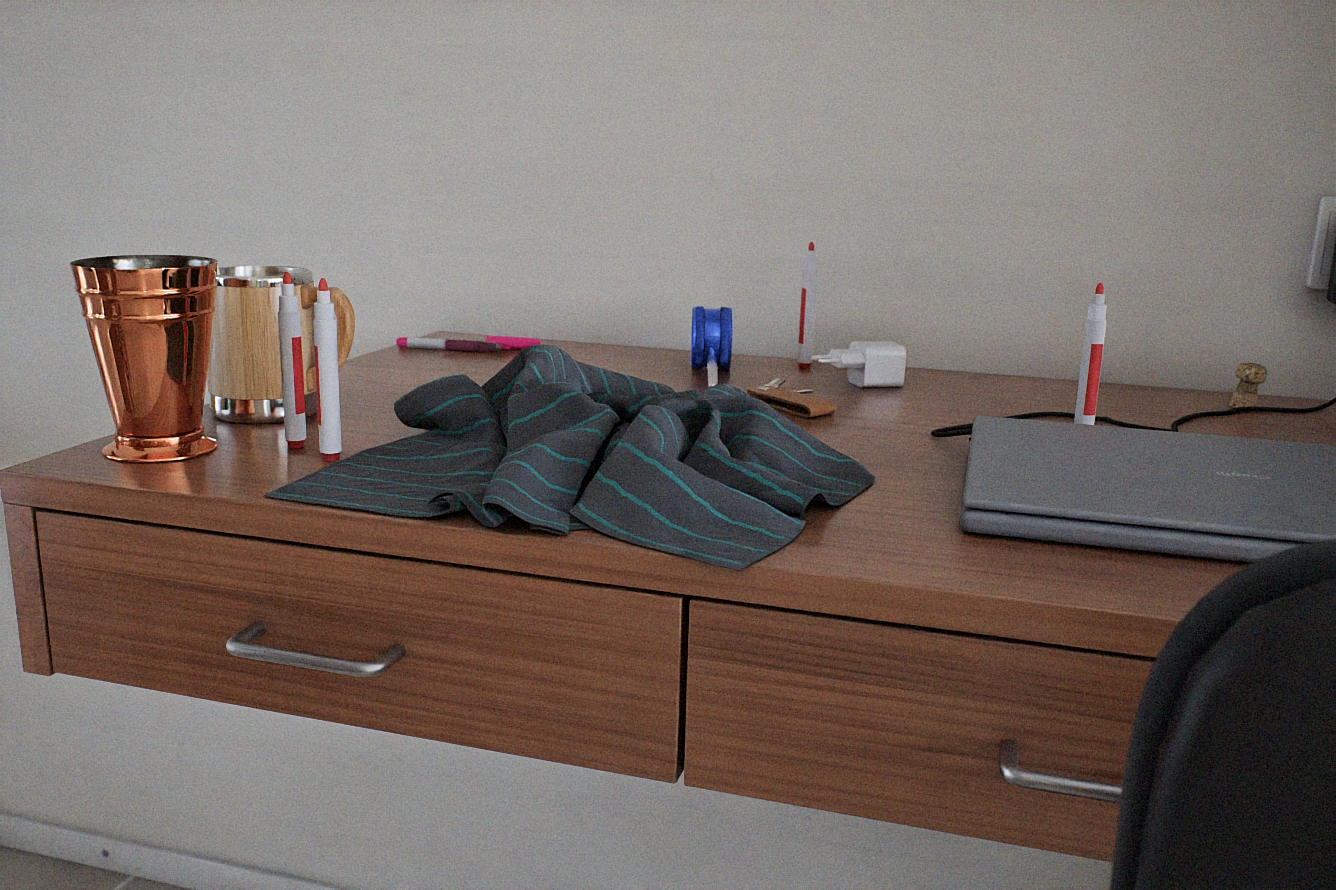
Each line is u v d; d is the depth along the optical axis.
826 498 0.748
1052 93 1.097
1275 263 1.077
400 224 1.315
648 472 0.696
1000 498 0.682
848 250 1.183
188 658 0.760
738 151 1.191
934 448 0.881
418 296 1.330
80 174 1.419
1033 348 1.154
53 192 1.436
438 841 1.500
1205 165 1.075
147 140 1.382
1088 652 0.596
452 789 1.475
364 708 0.729
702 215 1.216
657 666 0.665
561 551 0.663
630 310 1.262
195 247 1.397
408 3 1.253
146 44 1.353
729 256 1.218
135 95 1.372
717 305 1.234
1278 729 0.365
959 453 0.868
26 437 1.536
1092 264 1.121
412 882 1.527
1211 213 1.082
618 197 1.237
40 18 1.384
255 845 1.589
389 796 1.505
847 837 1.335
